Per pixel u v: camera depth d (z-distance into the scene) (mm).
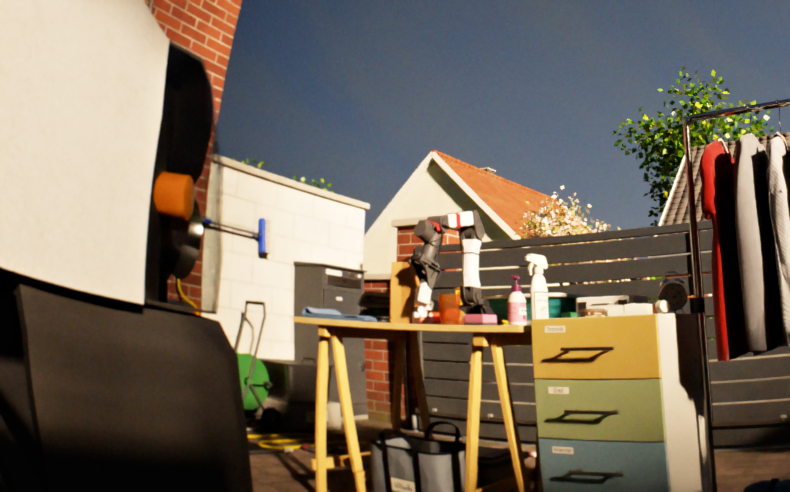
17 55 310
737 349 1882
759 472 2656
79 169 384
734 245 2031
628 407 1650
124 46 464
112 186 427
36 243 310
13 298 376
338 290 4074
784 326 1694
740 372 3398
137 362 409
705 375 1914
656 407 1631
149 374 419
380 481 1779
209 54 3557
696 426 1872
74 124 383
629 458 1597
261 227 3748
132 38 480
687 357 1919
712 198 1870
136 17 492
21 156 308
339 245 4589
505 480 1954
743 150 1906
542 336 1787
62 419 274
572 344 1755
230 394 541
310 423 3227
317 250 4332
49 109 350
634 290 3725
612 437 1631
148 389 410
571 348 1708
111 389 358
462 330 1855
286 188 4140
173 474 394
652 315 1724
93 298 393
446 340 3942
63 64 372
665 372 1703
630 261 3793
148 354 428
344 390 1970
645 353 1692
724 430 3281
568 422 1677
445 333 3961
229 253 3462
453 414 3696
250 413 3060
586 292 3800
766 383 3338
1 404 289
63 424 273
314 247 4307
